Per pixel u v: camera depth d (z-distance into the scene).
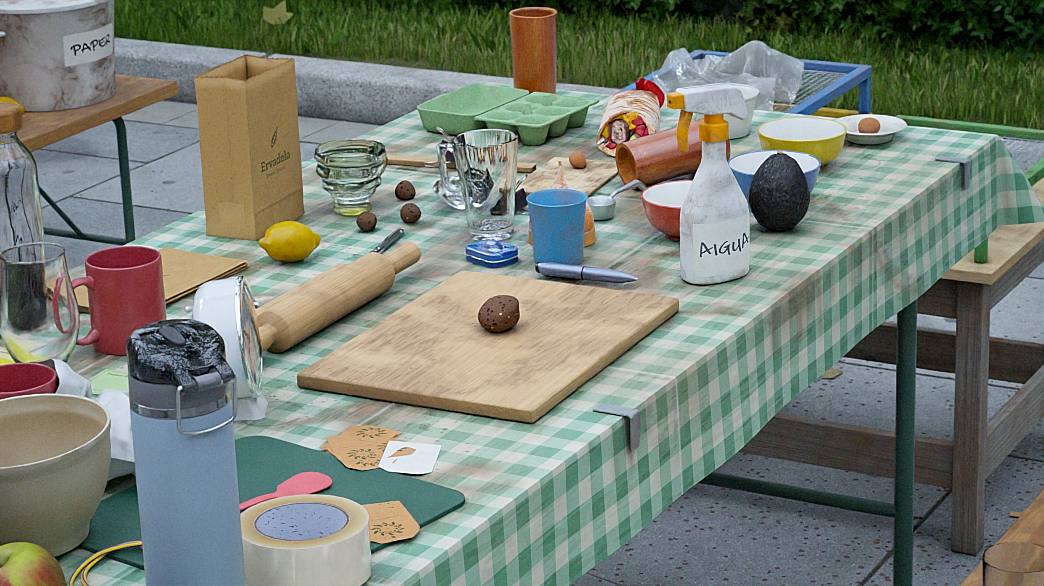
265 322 2.682
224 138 3.059
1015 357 4.239
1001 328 4.803
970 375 3.764
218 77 3.034
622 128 3.374
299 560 2.098
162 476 1.995
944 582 3.769
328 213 3.173
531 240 3.020
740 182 3.114
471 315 2.742
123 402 2.363
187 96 6.609
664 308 2.744
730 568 3.839
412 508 2.287
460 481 2.352
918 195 3.169
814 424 3.926
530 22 3.585
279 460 2.404
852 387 4.537
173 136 6.315
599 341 2.651
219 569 2.028
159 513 2.008
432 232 3.084
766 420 2.805
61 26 4.730
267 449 2.431
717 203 2.836
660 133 3.232
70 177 5.995
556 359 2.604
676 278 2.889
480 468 2.380
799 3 6.604
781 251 2.970
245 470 2.383
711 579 3.805
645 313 2.730
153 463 1.995
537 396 2.507
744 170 3.182
